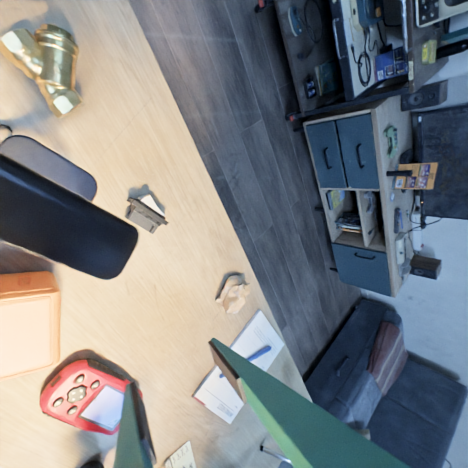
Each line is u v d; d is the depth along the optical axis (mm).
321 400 2002
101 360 364
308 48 1367
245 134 1397
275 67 1450
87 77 299
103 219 85
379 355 2096
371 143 1291
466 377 2381
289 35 1268
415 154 1587
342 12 1060
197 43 1143
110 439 393
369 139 1286
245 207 1484
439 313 2166
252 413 609
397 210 1506
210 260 455
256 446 643
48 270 307
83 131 305
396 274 1731
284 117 1560
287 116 1518
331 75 1508
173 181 388
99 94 309
